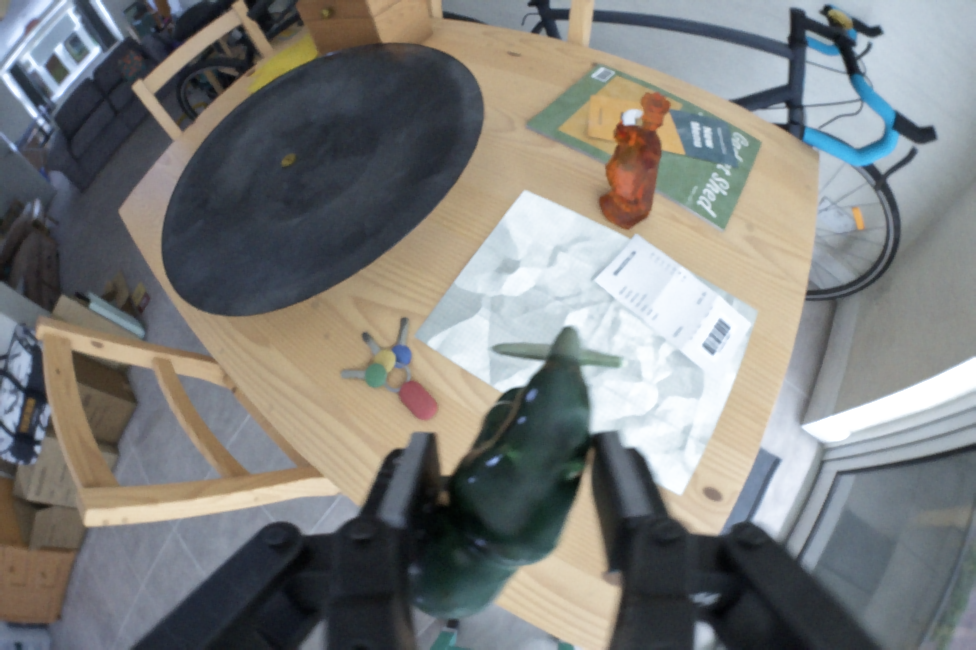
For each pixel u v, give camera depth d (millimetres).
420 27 597
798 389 979
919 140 266
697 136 453
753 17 614
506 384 360
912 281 623
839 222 864
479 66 565
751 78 766
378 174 428
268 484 468
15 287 1191
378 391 371
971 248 370
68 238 1898
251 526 995
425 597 86
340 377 381
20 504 692
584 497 313
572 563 290
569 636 261
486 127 498
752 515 856
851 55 318
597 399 345
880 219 731
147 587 882
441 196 369
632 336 364
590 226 417
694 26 532
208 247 408
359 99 504
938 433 411
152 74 616
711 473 304
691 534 64
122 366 1254
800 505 834
